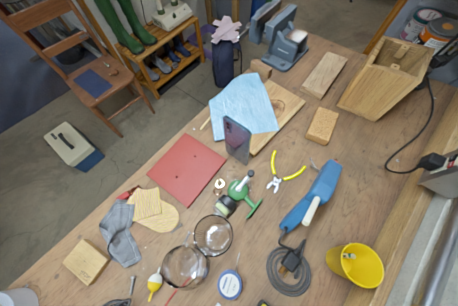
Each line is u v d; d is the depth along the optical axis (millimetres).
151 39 1480
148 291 416
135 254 444
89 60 2177
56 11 1159
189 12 1615
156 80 1762
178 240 458
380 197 471
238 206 484
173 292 413
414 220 381
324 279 406
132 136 1692
